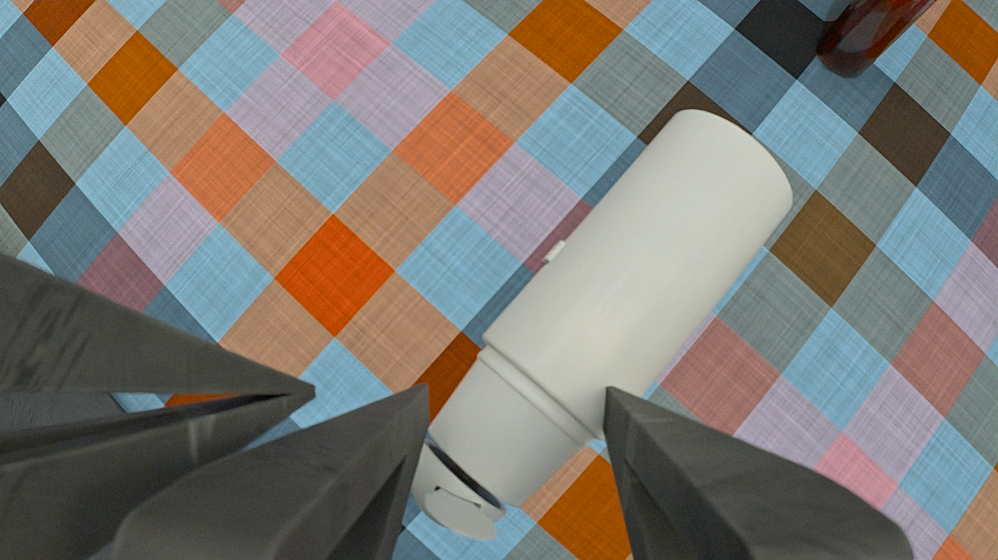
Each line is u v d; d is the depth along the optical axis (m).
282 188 0.447
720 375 0.418
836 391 0.413
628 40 0.454
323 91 0.457
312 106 0.455
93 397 0.394
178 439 0.099
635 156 0.441
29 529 0.079
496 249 0.435
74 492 0.085
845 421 0.410
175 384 0.100
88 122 0.462
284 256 0.440
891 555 0.066
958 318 0.416
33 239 0.450
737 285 0.426
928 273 0.422
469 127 0.448
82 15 0.478
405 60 0.458
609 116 0.446
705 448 0.101
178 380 0.100
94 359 0.089
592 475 0.412
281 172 0.449
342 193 0.445
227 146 0.453
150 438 0.095
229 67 0.463
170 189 0.451
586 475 0.412
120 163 0.455
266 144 0.452
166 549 0.069
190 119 0.458
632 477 0.123
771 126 0.441
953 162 0.433
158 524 0.071
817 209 0.432
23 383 0.081
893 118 0.439
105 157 0.457
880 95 0.442
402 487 0.126
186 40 0.468
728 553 0.075
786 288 0.424
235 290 0.438
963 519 0.395
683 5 0.457
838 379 0.414
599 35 0.455
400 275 0.435
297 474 0.089
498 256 0.435
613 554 0.404
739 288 0.426
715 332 0.422
